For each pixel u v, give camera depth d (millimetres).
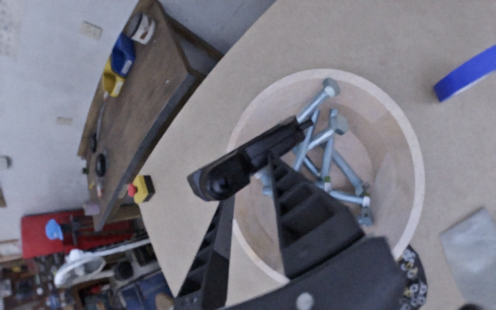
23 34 416
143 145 638
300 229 93
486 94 164
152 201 586
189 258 479
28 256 941
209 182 132
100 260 1190
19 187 885
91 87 858
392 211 194
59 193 1275
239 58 432
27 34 429
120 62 773
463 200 182
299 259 66
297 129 187
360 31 290
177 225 510
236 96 427
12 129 618
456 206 188
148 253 1842
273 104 282
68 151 1051
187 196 491
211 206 445
